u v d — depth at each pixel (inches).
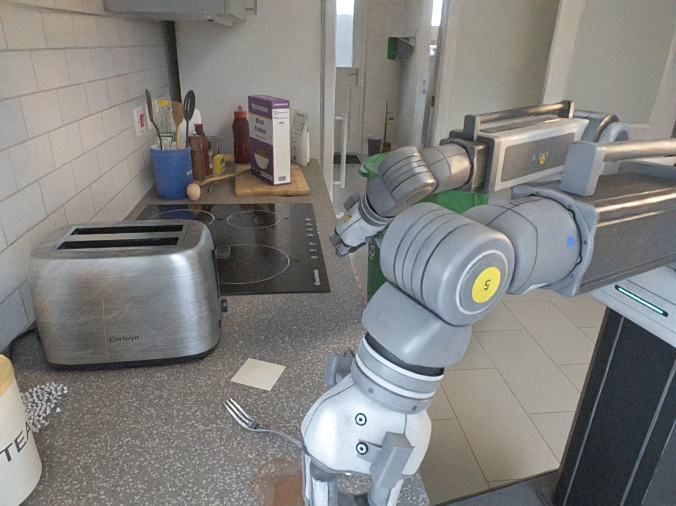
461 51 123.97
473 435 71.67
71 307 26.59
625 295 27.44
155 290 27.02
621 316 38.63
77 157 41.36
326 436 11.91
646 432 37.53
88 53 44.21
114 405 25.91
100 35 47.26
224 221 52.04
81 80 42.52
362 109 246.64
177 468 22.21
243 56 75.85
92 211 44.37
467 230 10.79
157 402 26.21
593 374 42.03
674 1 102.49
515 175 29.15
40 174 34.97
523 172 29.57
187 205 56.74
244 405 26.17
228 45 74.97
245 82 77.45
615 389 39.93
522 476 65.03
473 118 27.19
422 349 11.07
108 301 26.79
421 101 210.78
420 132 216.36
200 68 75.86
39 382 27.47
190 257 27.18
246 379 28.04
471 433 72.03
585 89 108.67
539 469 66.18
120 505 20.38
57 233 28.93
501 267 11.06
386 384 11.60
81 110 42.39
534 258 11.87
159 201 58.61
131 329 27.69
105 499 20.63
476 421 74.37
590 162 13.35
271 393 27.12
